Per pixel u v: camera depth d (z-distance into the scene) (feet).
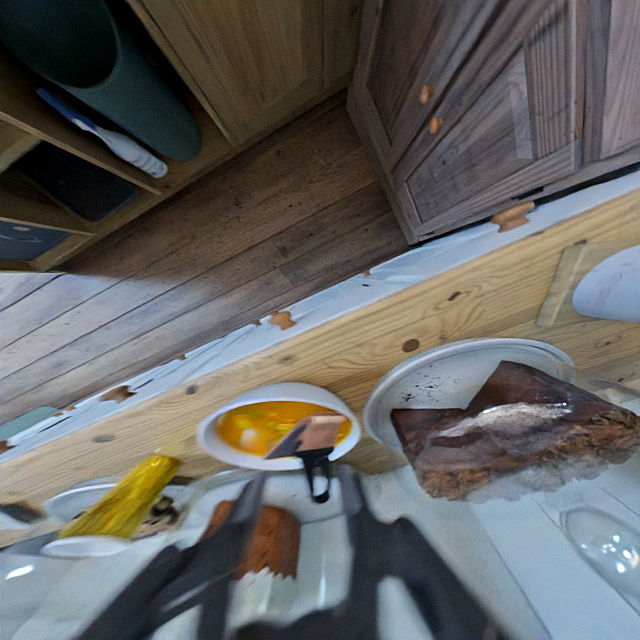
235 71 1.476
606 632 0.540
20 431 3.420
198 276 3.084
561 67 0.827
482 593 0.675
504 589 0.664
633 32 0.671
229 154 2.164
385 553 0.239
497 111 1.104
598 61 0.775
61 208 2.236
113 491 0.731
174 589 0.197
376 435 0.854
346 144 2.399
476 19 0.943
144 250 2.819
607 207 0.488
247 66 1.479
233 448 0.616
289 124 2.263
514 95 1.009
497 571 0.702
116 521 0.652
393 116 1.737
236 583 0.180
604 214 0.490
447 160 1.564
